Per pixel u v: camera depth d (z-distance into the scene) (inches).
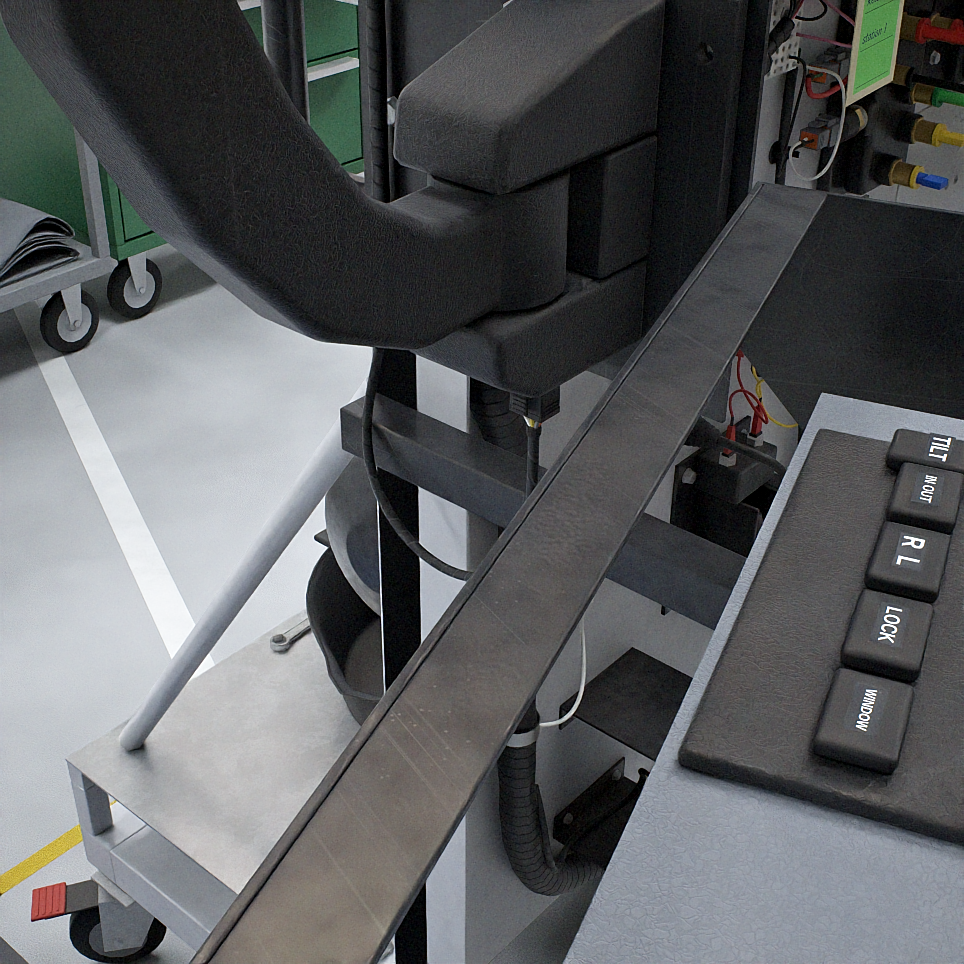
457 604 12.26
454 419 32.58
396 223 21.11
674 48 24.11
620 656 46.17
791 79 40.38
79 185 103.79
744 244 19.18
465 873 40.30
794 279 21.74
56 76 16.75
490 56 23.04
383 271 21.25
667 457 14.39
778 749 13.22
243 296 20.57
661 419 15.05
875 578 15.14
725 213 25.11
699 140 24.53
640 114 24.32
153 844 54.46
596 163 24.25
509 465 31.07
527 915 47.90
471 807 42.05
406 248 21.47
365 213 20.49
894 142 45.15
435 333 22.77
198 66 17.24
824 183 44.51
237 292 20.51
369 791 10.33
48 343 103.48
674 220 25.59
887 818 12.63
